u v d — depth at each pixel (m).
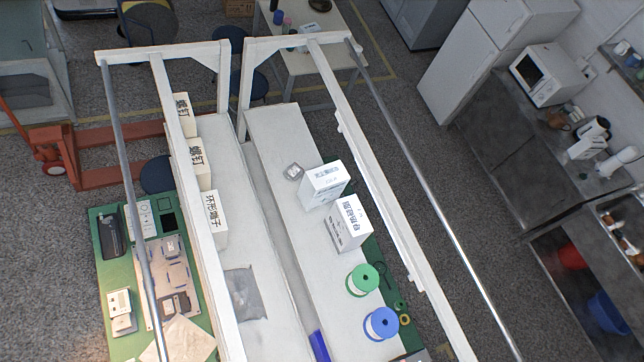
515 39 3.228
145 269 1.051
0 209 2.805
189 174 1.207
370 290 1.485
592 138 3.002
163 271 2.105
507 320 3.315
